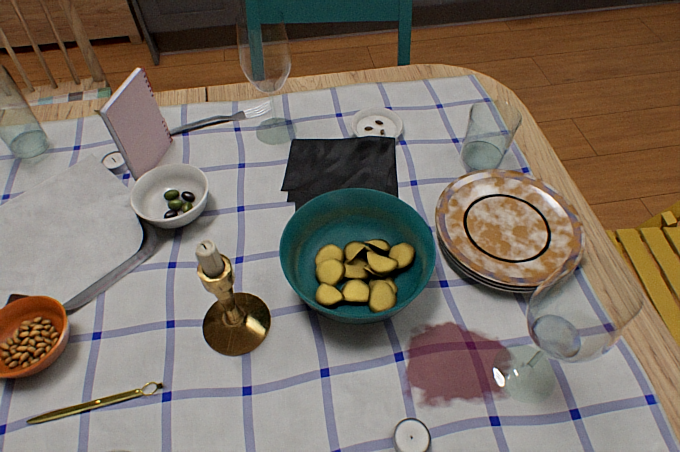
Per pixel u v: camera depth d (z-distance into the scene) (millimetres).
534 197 673
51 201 707
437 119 820
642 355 561
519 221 651
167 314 596
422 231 591
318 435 508
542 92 2034
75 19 1233
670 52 2207
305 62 2182
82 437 508
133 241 660
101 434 510
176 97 861
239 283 623
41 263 640
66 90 1336
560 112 1953
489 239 633
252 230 676
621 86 2055
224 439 506
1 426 516
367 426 513
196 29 2158
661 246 1000
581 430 509
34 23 2121
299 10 1216
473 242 630
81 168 747
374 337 576
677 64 2150
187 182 709
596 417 518
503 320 589
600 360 556
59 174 743
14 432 512
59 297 608
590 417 518
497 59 2184
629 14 2414
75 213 693
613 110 1958
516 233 638
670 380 542
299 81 888
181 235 671
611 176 1733
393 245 635
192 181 706
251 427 513
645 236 1016
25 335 560
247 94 865
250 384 542
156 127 735
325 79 892
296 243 609
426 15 2298
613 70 2126
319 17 1224
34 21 2114
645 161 1778
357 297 587
